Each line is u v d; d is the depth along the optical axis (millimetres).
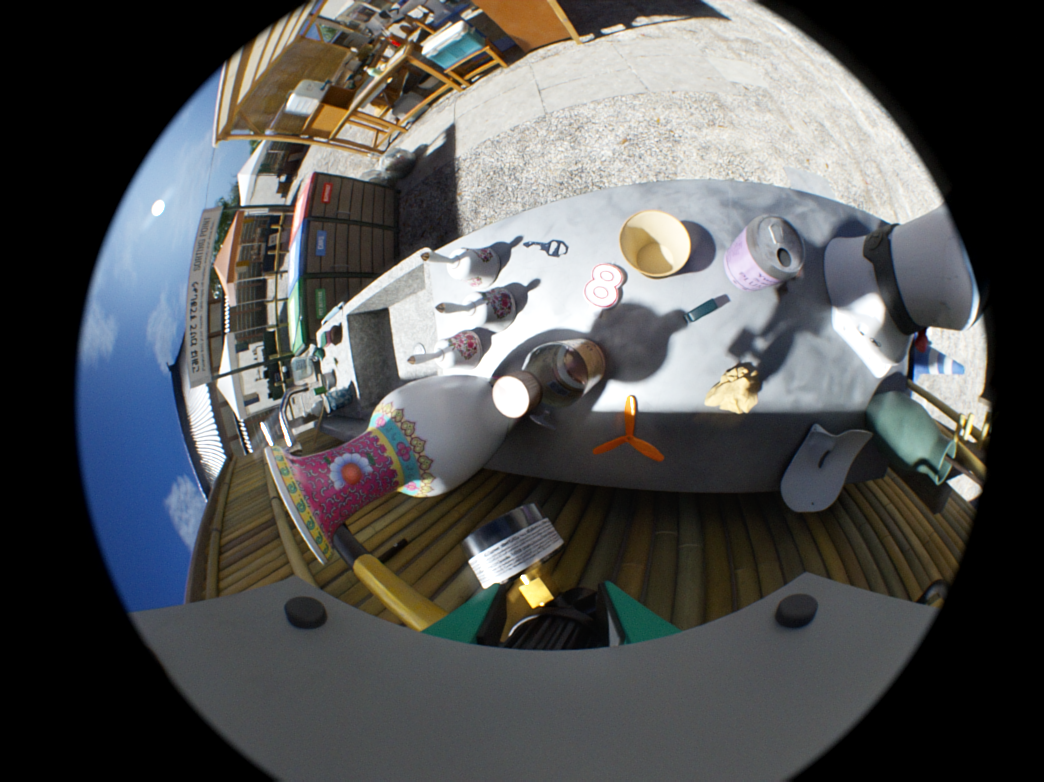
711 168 611
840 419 172
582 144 839
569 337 355
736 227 197
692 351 280
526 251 344
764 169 455
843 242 87
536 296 360
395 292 699
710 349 268
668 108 524
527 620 70
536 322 372
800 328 190
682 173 696
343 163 1824
